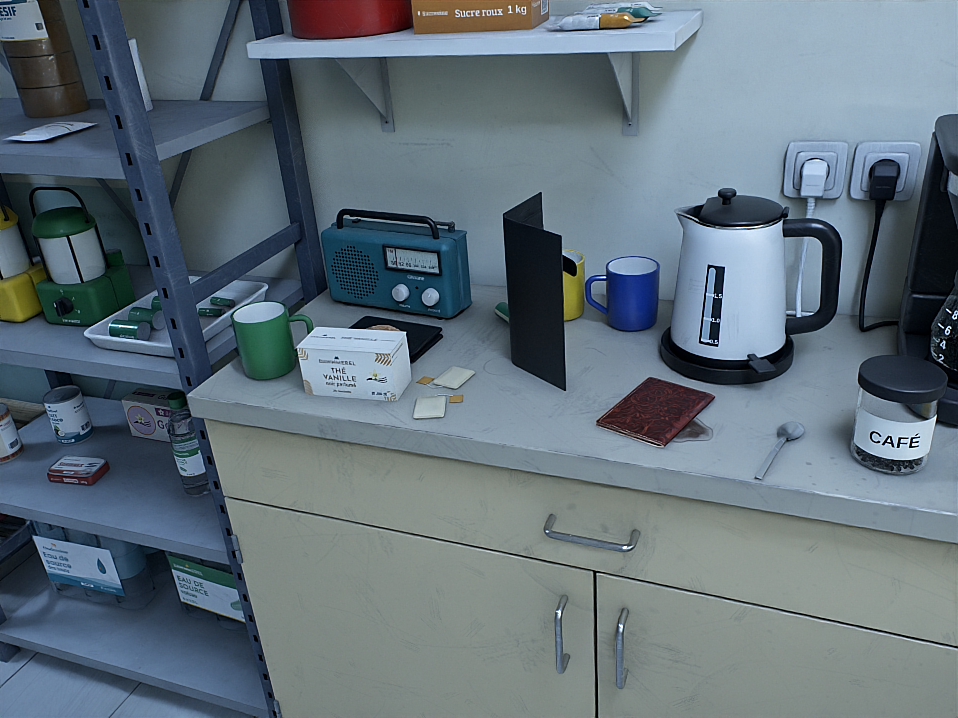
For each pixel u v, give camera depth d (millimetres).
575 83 1310
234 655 1821
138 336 1428
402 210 1527
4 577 2267
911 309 1133
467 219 1487
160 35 1546
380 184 1519
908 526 906
